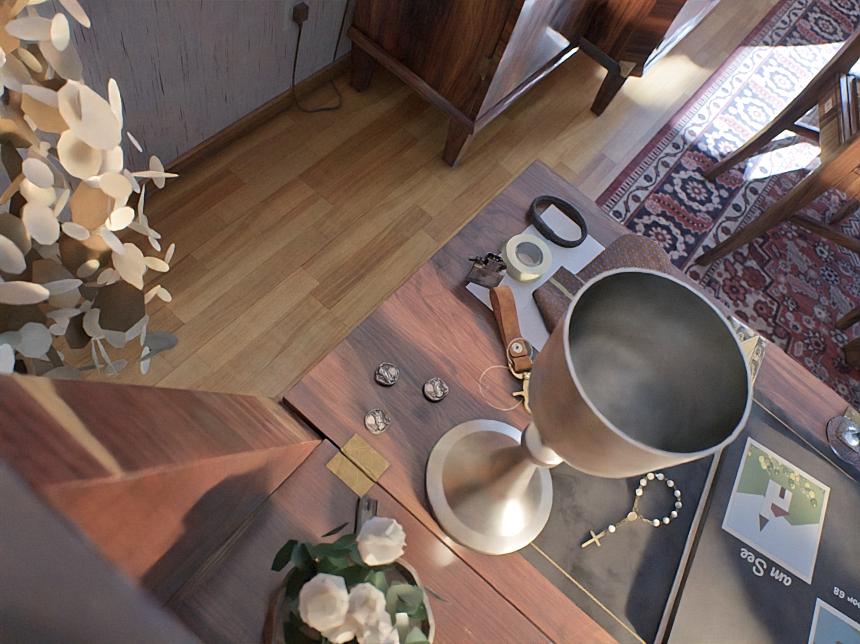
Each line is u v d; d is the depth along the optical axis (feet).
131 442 0.916
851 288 6.709
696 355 1.359
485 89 5.232
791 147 7.535
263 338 4.902
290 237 5.358
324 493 1.925
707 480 2.255
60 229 2.424
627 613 1.983
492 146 6.392
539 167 2.750
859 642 2.080
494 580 1.932
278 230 5.360
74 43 3.745
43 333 1.595
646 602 2.013
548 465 1.634
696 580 2.040
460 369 2.223
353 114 6.135
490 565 1.949
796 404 2.515
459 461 1.989
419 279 2.347
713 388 1.316
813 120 7.884
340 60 6.160
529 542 2.007
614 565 2.042
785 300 6.399
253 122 5.674
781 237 6.798
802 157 7.501
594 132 6.849
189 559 1.562
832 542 2.223
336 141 5.937
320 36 5.692
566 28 5.837
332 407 2.050
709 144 7.194
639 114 7.162
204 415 1.286
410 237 5.656
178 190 5.299
